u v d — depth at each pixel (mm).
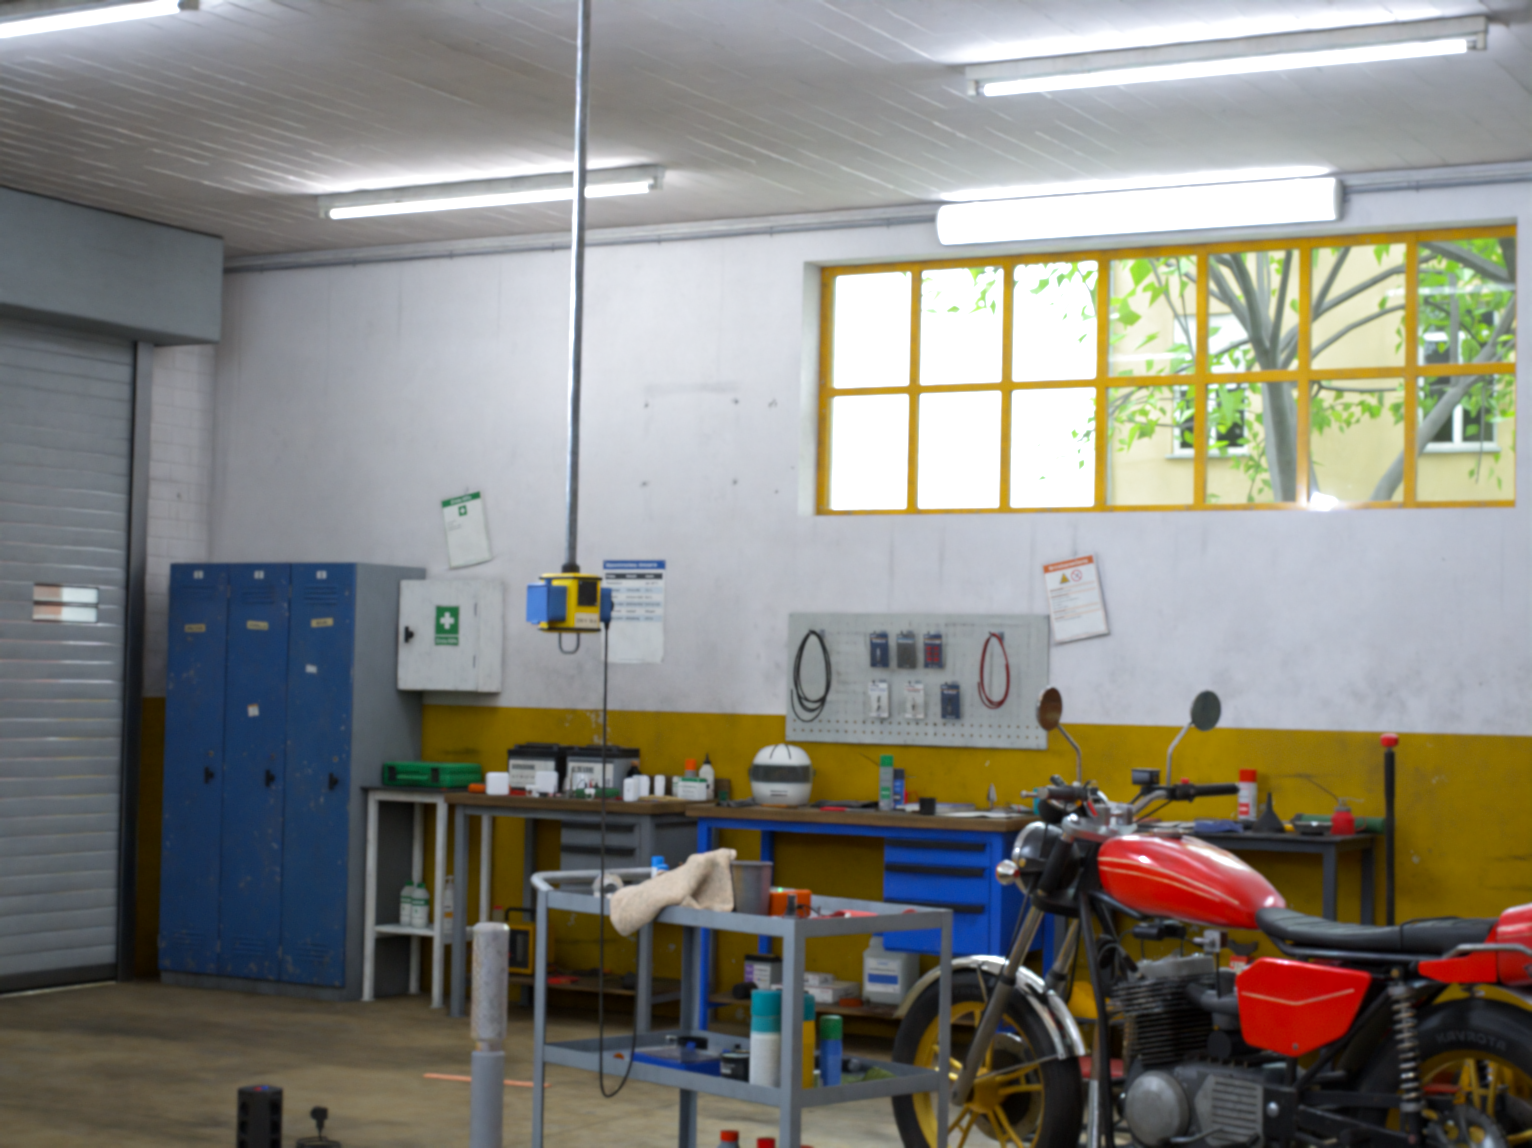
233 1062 9018
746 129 8858
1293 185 9381
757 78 8101
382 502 11373
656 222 10711
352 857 10790
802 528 10372
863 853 10176
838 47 7680
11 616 10672
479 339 11166
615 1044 5815
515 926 10464
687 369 10662
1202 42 7513
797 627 10347
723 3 7199
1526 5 7008
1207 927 9493
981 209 9966
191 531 11731
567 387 10938
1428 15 7143
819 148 9148
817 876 10268
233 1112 7997
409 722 11134
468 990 11037
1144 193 9671
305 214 10688
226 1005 10543
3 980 10619
